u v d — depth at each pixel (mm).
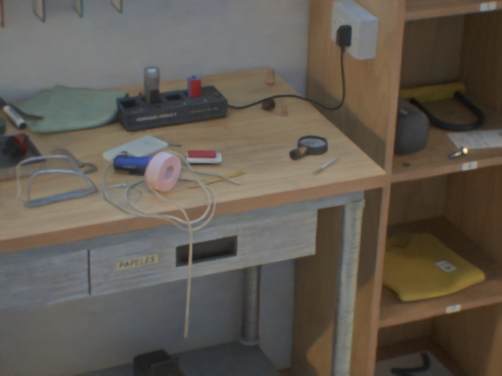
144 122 2799
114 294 3249
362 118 2944
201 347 3418
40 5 2764
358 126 2967
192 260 2663
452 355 3576
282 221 2706
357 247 2764
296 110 2919
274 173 2662
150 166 2551
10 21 2854
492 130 3116
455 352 3559
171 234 2581
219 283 3355
